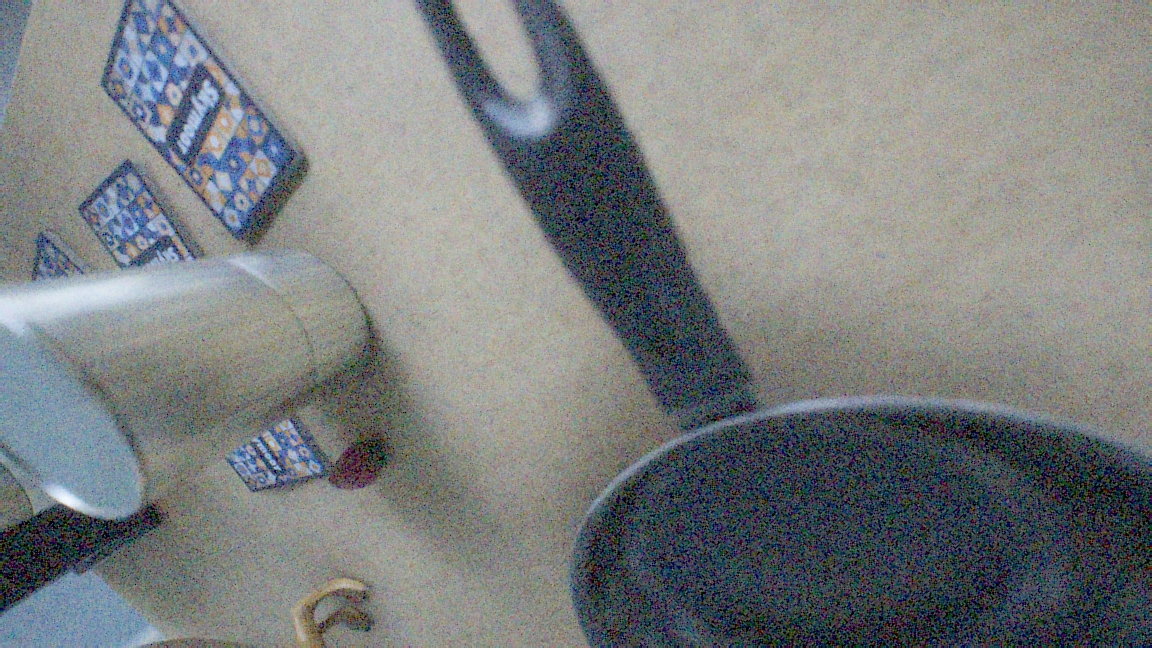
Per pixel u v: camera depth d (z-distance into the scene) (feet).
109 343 0.308
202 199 0.548
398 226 0.496
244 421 0.406
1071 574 0.402
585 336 0.486
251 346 0.403
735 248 0.401
